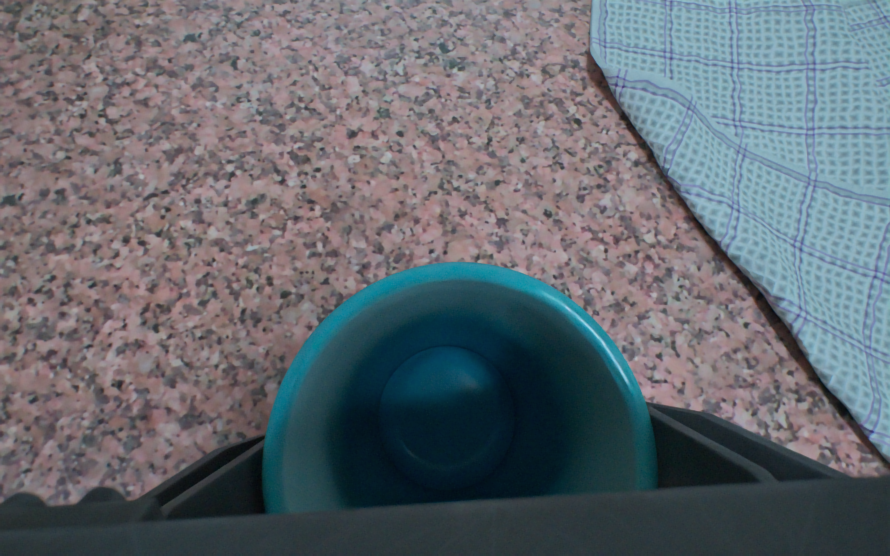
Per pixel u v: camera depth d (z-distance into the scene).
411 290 0.088
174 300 0.196
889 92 0.240
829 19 0.237
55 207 0.206
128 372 0.187
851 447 0.190
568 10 0.250
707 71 0.239
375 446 0.146
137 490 0.175
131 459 0.178
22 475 0.175
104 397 0.184
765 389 0.195
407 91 0.231
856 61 0.229
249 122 0.223
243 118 0.223
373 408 0.151
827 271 0.206
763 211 0.212
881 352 0.196
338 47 0.237
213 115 0.223
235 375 0.188
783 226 0.211
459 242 0.209
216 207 0.209
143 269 0.200
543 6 0.251
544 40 0.244
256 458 0.079
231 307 0.196
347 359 0.099
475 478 0.158
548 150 0.225
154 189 0.211
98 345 0.190
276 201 0.211
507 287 0.087
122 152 0.215
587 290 0.205
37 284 0.196
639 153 0.226
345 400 0.112
